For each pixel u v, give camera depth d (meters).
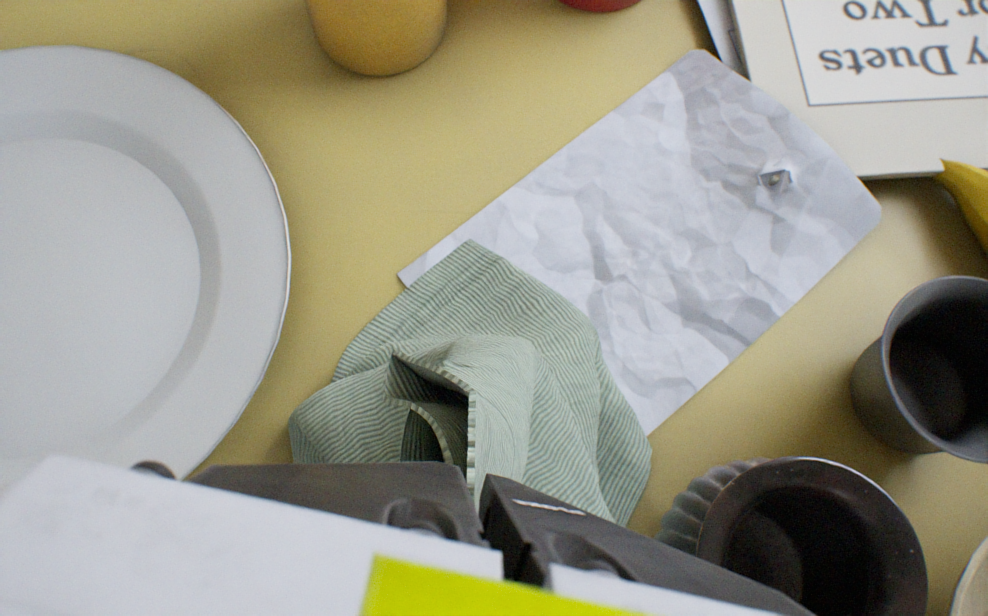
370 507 0.090
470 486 0.142
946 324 0.387
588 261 0.434
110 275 0.422
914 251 0.440
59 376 0.405
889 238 0.442
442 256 0.433
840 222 0.432
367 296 0.427
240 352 0.397
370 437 0.359
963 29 0.465
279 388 0.411
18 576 0.059
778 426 0.409
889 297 0.431
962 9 0.470
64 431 0.396
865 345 0.423
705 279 0.432
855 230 0.432
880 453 0.406
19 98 0.442
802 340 0.423
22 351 0.408
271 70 0.469
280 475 0.097
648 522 0.393
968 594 0.360
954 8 0.470
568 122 0.461
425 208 0.443
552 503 0.125
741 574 0.380
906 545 0.300
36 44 0.472
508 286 0.418
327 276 0.430
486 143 0.456
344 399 0.369
